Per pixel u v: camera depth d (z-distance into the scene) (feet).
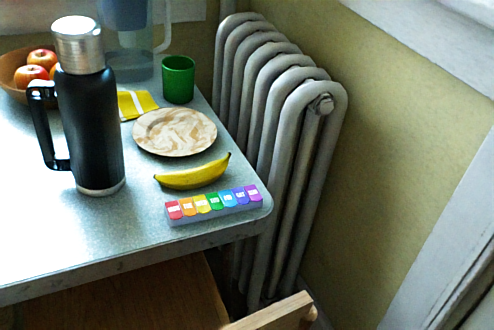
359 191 3.391
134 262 2.480
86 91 2.220
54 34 2.100
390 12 2.666
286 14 3.860
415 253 2.963
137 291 3.332
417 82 2.654
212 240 2.643
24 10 3.633
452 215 2.528
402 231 3.036
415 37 2.529
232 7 4.153
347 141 3.405
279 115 3.158
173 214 2.539
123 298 3.278
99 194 2.681
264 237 3.730
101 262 2.369
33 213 2.570
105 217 2.590
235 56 3.497
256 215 2.703
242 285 4.507
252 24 3.582
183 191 2.812
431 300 2.824
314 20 3.494
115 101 2.398
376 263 3.378
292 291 4.798
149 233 2.524
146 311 3.212
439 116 2.554
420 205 2.831
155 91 3.712
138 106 3.469
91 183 2.617
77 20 2.181
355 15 3.043
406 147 2.842
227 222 2.639
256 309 4.471
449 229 2.569
